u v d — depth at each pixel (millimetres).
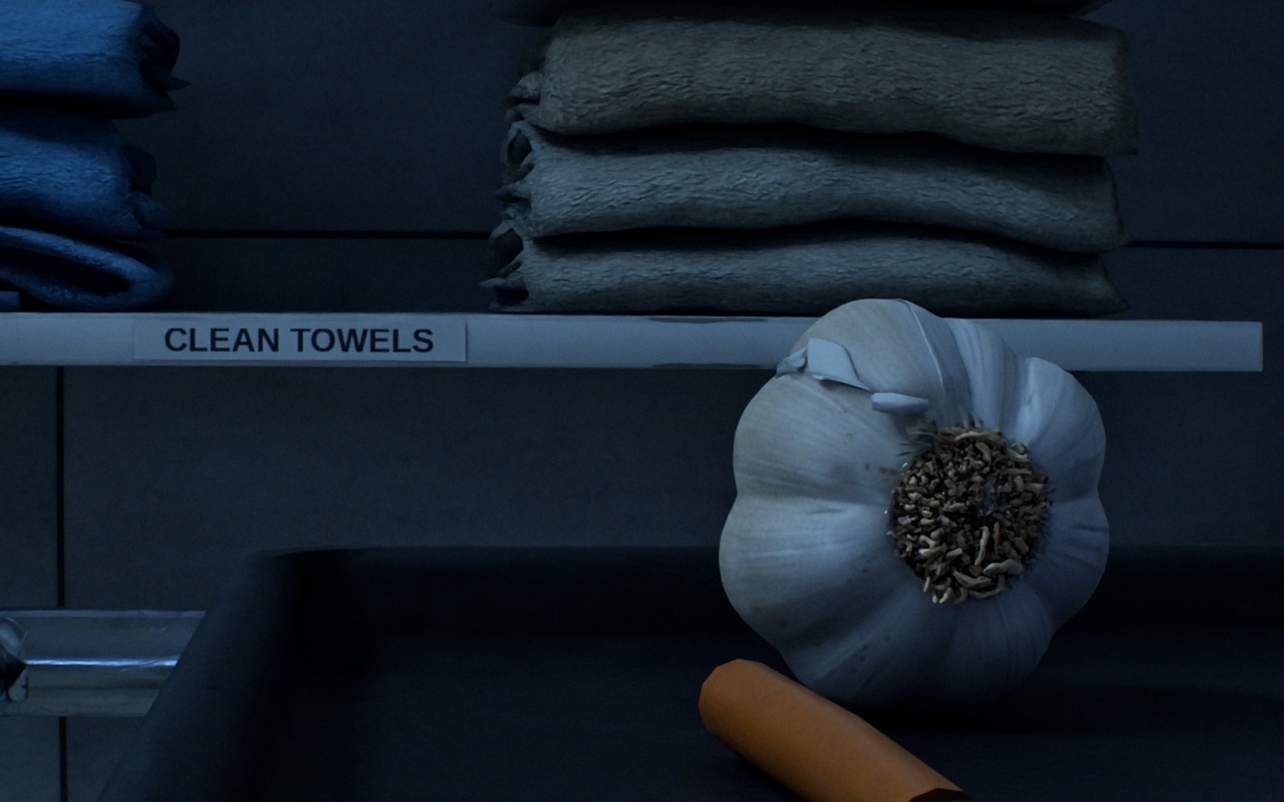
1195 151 1279
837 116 1021
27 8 1018
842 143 1040
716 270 1024
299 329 973
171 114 1233
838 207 1031
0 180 1002
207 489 1242
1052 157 1053
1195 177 1280
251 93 1236
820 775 314
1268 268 1285
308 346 974
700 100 1018
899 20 1045
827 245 1030
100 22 1012
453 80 1245
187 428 1240
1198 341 1005
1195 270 1281
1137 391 1281
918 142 1046
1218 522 1287
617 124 1017
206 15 1233
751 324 989
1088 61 1039
